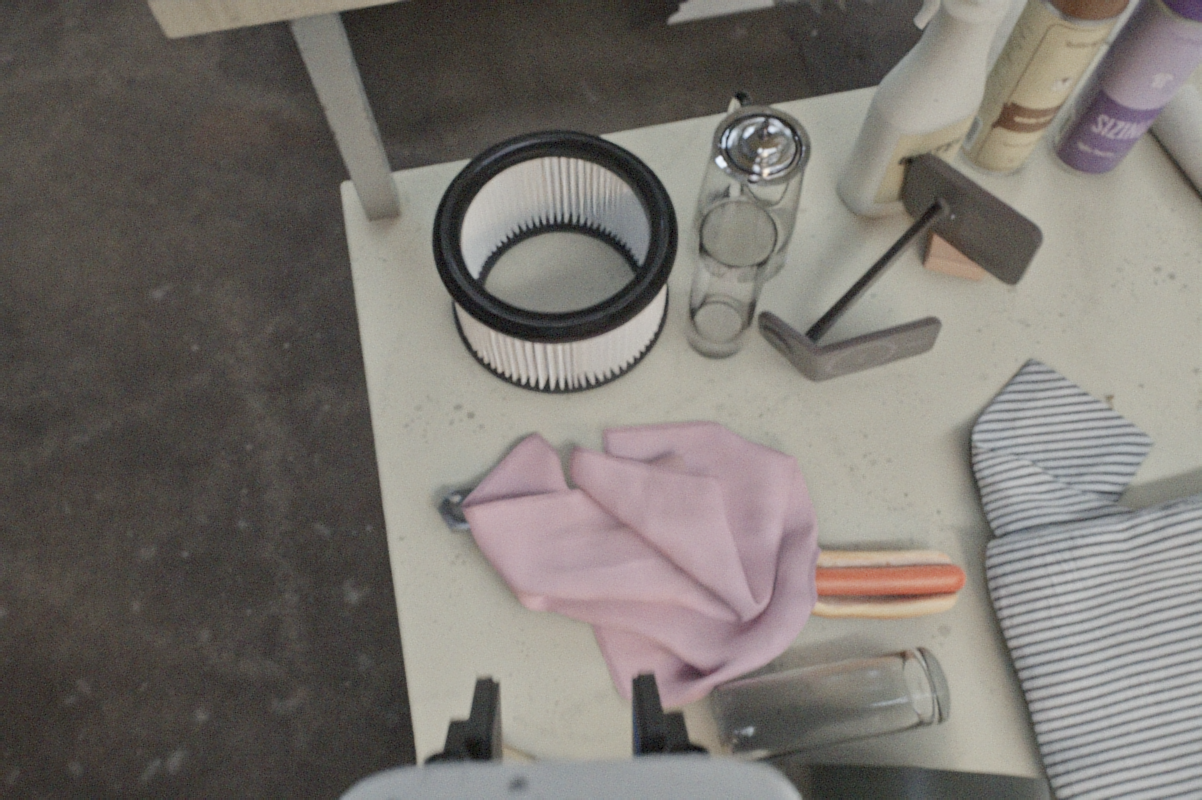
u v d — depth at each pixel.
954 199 0.747
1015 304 0.808
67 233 1.909
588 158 0.746
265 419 1.750
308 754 1.526
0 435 1.742
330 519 1.676
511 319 0.683
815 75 2.051
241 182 1.952
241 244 1.895
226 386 1.776
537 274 0.824
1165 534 0.675
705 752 0.245
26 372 1.791
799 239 0.835
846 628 0.706
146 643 1.596
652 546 0.718
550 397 0.780
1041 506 0.704
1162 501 0.741
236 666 1.580
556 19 2.112
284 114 2.018
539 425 0.770
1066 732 0.647
